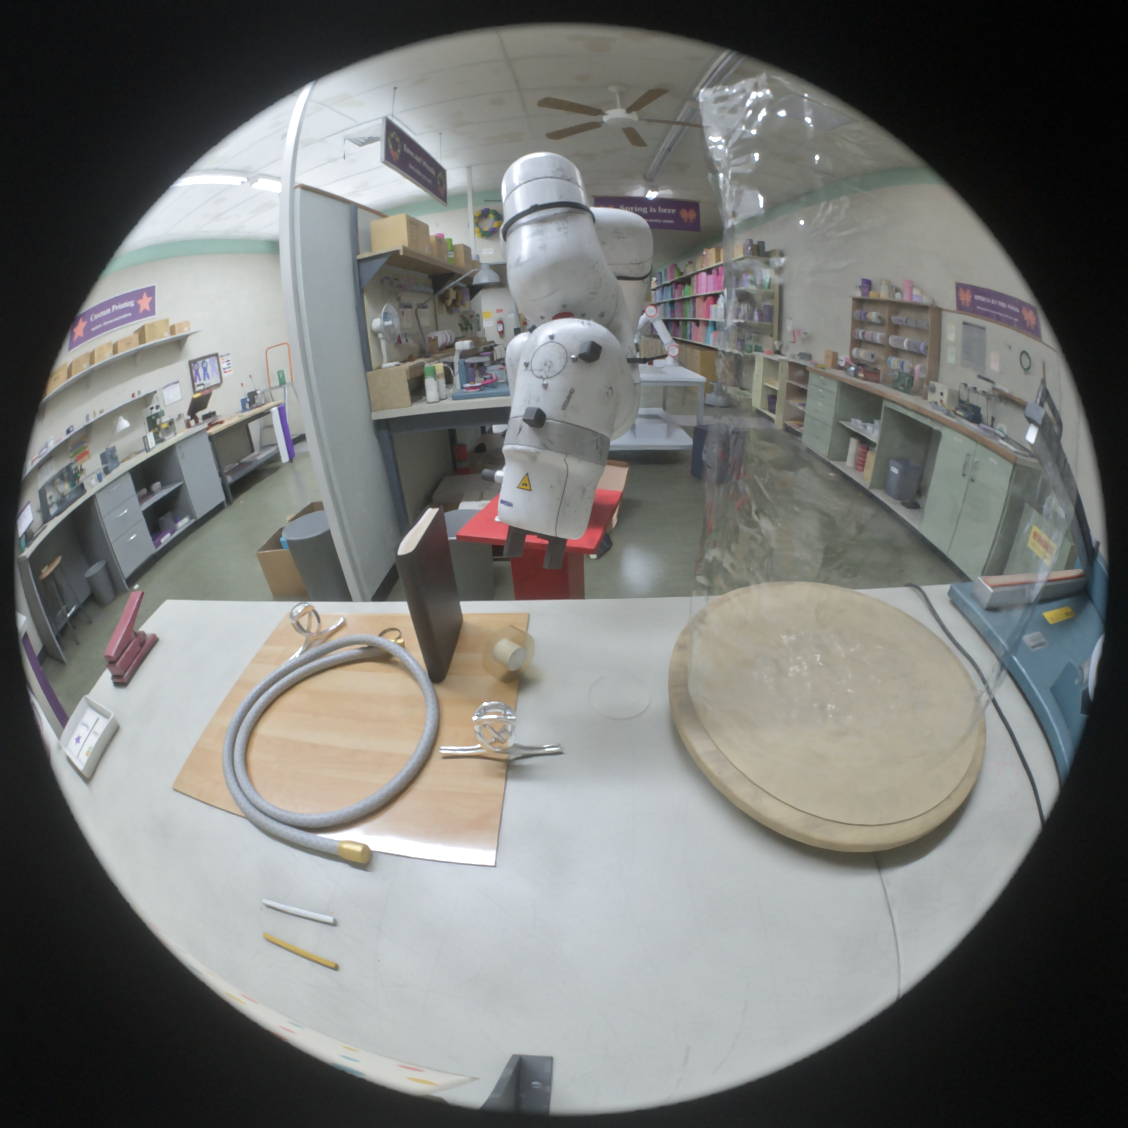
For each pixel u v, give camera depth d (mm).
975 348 1923
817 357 4469
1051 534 1257
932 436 2709
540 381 289
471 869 281
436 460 3043
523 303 310
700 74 1357
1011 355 1536
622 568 2351
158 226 1701
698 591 2134
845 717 328
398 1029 160
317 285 1379
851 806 255
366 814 312
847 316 3630
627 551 2503
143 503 2672
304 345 1409
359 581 1966
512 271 300
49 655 1612
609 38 975
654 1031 165
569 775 355
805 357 4620
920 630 409
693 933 228
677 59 1183
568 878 274
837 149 1980
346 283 1599
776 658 402
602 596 2142
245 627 544
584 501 310
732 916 234
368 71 1011
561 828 311
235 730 371
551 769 361
